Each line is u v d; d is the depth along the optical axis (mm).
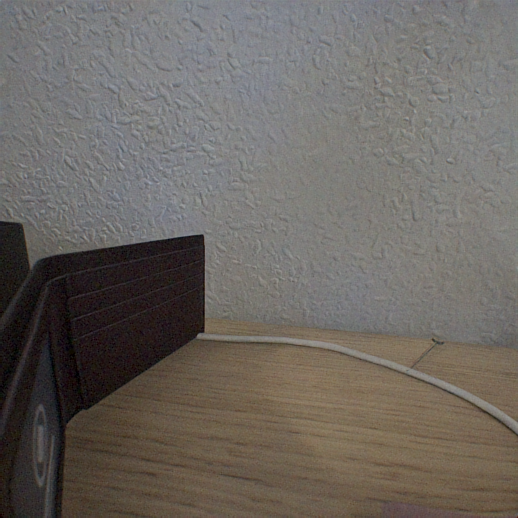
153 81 156
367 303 177
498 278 164
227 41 148
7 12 155
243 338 147
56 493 61
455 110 145
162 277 117
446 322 174
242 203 169
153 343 118
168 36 150
